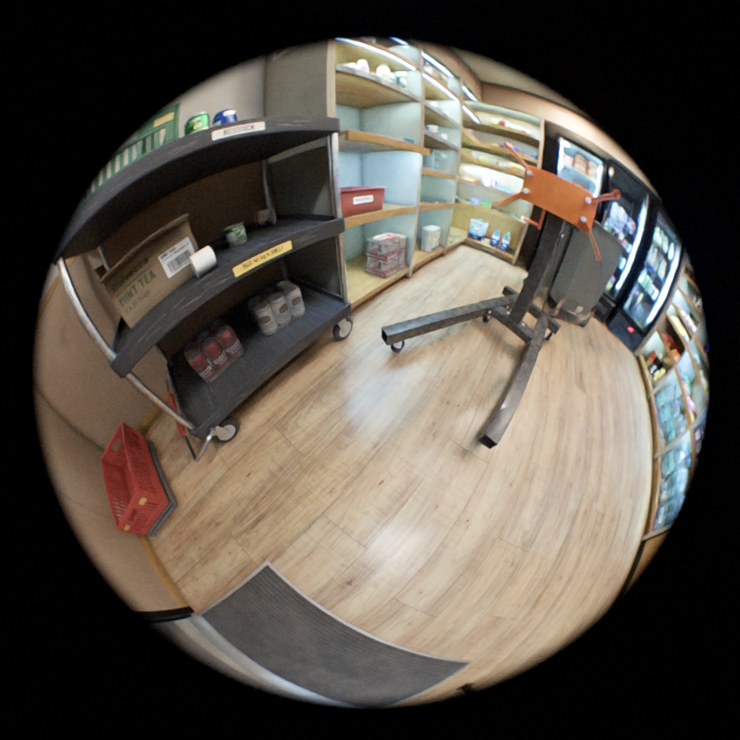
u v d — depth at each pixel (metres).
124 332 0.296
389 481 0.620
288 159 0.488
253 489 0.582
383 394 0.818
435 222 1.446
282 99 0.213
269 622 0.260
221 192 0.487
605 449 0.564
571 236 0.770
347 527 0.528
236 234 0.499
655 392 0.548
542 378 0.851
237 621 0.220
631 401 0.696
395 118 0.511
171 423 0.702
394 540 0.501
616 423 0.632
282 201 0.689
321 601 0.358
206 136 0.103
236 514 0.518
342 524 0.534
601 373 0.863
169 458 0.597
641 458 0.425
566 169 0.617
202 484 0.562
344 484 0.614
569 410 0.730
